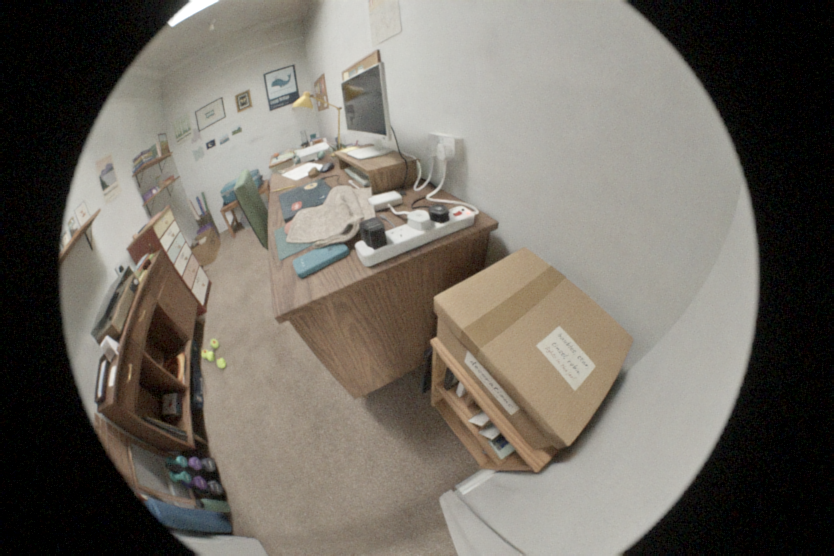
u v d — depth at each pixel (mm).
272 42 1286
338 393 997
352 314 556
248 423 824
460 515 289
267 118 2013
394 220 649
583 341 326
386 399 972
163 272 879
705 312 104
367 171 718
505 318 386
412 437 830
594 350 307
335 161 1255
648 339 290
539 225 522
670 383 127
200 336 1227
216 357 1109
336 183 937
